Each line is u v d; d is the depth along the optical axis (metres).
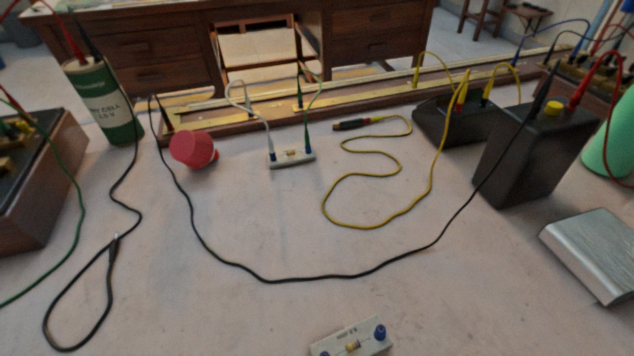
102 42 1.380
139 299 0.376
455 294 0.376
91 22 1.324
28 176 0.434
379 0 1.637
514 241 0.431
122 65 1.464
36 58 2.928
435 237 0.437
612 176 0.470
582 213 0.424
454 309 0.363
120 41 1.398
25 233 0.406
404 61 2.782
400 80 0.744
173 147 0.514
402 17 1.733
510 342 0.336
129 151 0.588
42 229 0.434
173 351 0.334
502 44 3.046
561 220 0.416
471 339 0.339
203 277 0.396
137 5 1.317
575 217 0.418
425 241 0.432
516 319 0.354
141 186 0.519
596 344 0.334
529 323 0.351
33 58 2.929
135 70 1.495
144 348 0.336
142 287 0.388
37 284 0.392
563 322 0.351
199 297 0.377
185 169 0.549
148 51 1.459
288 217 0.466
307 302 0.371
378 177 0.528
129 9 1.311
